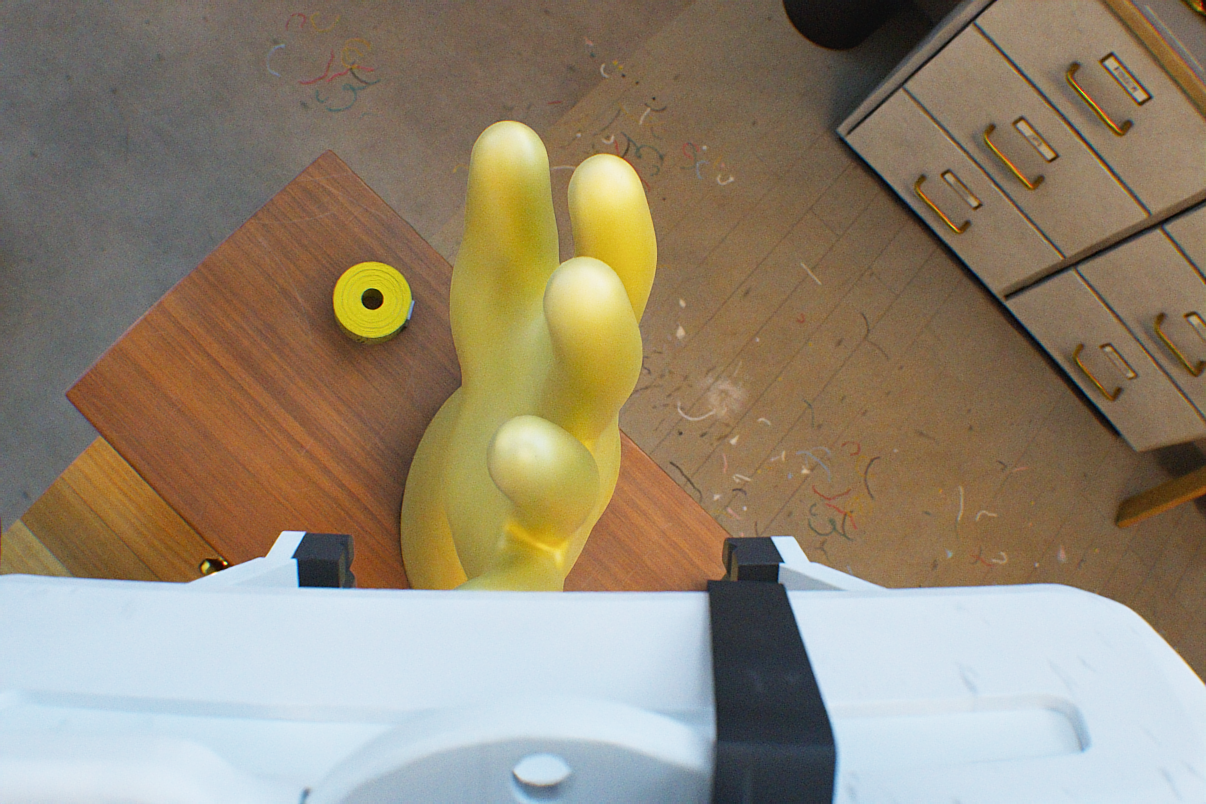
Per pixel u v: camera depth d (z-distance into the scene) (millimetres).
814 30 2065
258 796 104
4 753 94
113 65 1732
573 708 105
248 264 552
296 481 537
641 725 105
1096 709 130
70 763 94
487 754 101
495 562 291
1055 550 2032
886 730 130
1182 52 1290
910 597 164
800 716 108
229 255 550
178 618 147
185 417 528
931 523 1969
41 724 121
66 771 93
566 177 1910
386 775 101
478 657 142
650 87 1992
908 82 1725
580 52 1968
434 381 566
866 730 131
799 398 1945
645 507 583
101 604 150
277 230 559
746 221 1988
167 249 1700
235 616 149
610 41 1990
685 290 1928
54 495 753
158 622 146
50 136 1680
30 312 1620
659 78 2001
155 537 768
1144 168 1489
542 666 140
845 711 133
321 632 147
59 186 1670
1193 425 1823
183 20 1780
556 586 293
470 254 332
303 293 557
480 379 354
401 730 105
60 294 1639
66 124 1691
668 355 1895
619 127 1958
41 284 1633
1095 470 2095
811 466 1926
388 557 542
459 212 1845
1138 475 2124
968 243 1928
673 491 589
